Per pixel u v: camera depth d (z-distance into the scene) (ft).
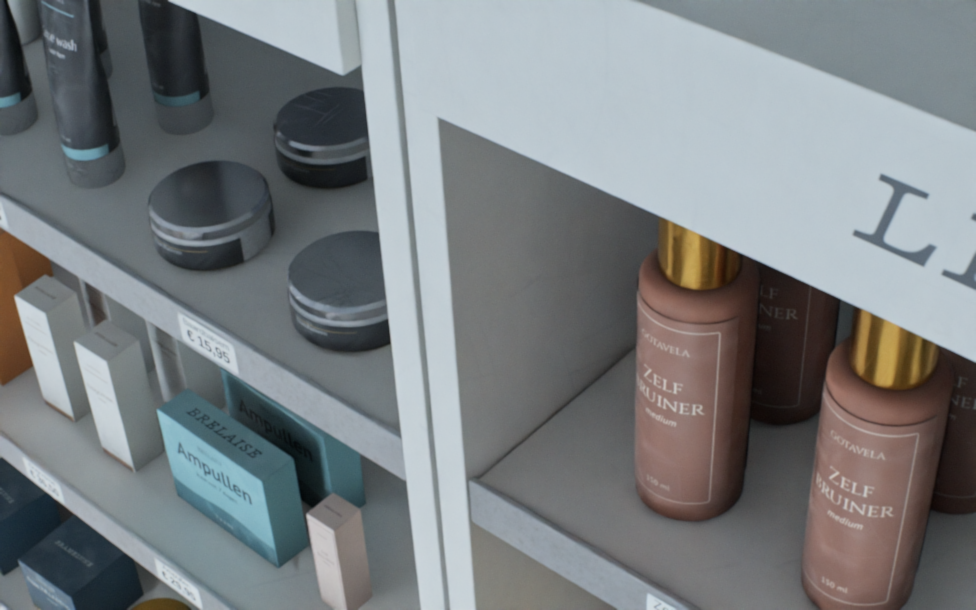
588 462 2.536
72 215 3.121
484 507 2.512
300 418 3.511
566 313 2.532
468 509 2.548
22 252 4.276
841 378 2.033
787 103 1.634
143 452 3.785
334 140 3.085
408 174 2.215
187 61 3.203
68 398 3.882
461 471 2.497
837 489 2.112
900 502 2.089
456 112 2.005
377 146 2.211
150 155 3.264
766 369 2.493
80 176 3.169
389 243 2.311
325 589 3.422
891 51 1.607
